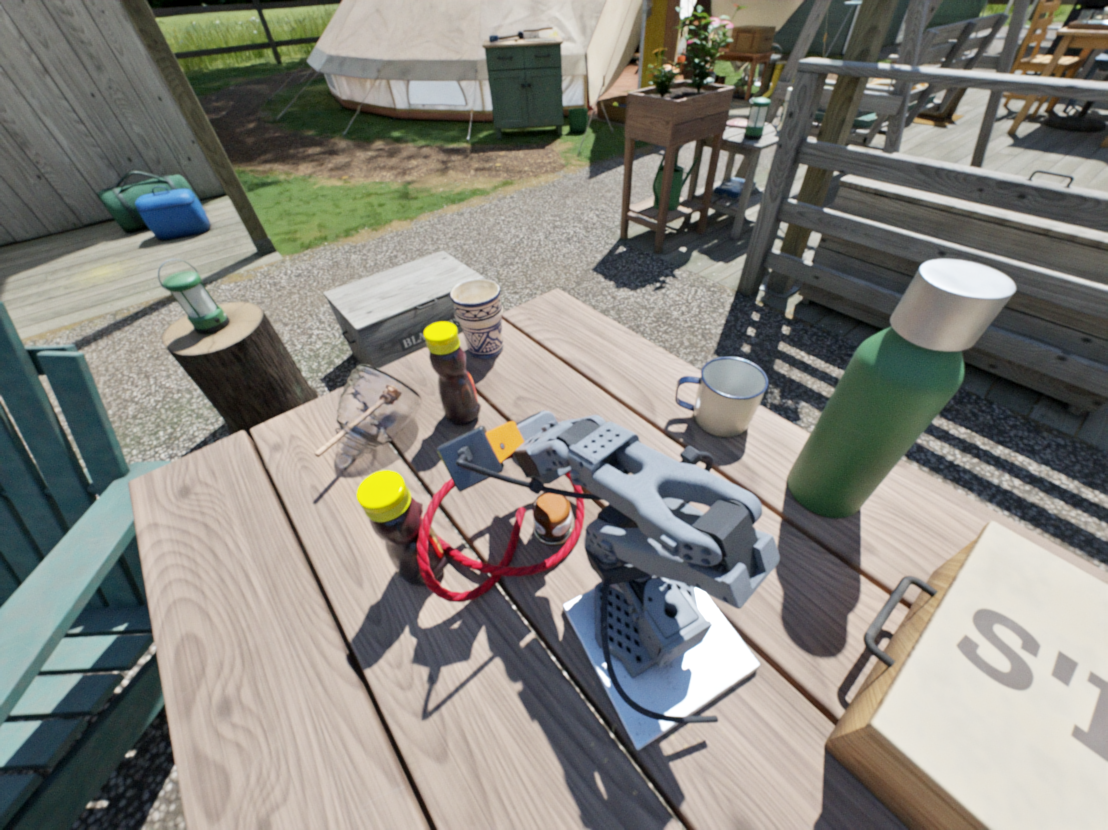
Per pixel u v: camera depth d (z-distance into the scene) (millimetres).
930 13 3217
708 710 390
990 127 3262
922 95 2851
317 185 3744
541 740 379
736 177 3169
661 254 2651
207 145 2382
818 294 2126
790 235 2107
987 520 856
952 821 289
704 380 577
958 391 1745
